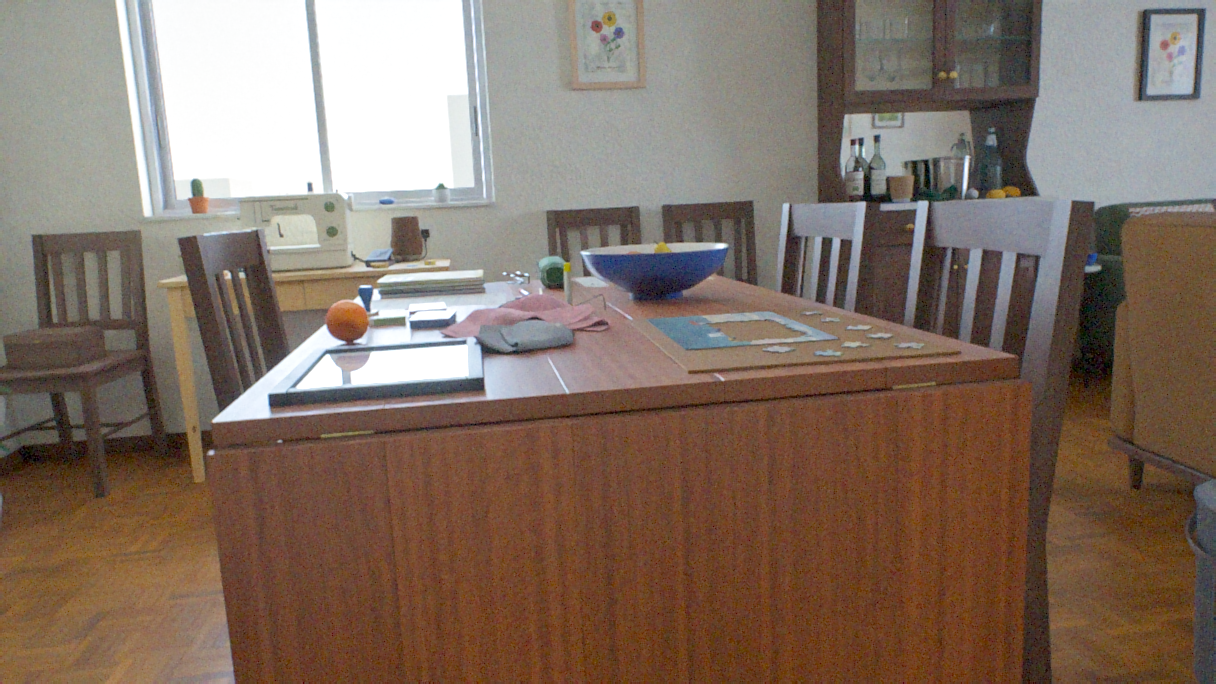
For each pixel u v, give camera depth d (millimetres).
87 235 3252
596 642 868
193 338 3456
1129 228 2322
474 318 1312
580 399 852
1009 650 953
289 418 808
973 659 947
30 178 3269
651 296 1590
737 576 883
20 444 3396
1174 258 2159
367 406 831
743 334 1131
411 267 3029
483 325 1241
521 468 827
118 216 3341
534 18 3487
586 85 3540
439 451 811
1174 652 1673
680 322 1252
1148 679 1587
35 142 3253
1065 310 1120
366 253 3518
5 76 3202
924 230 1467
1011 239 1258
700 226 3675
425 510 818
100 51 3242
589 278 2093
